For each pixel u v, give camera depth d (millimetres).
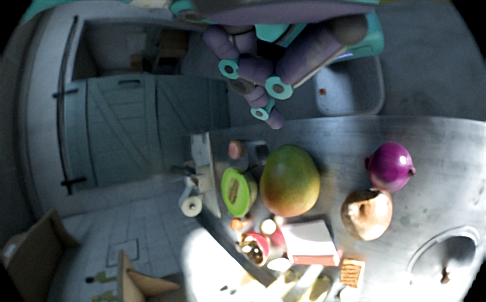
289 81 58
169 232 872
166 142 1528
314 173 235
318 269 305
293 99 1182
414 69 384
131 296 253
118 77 1076
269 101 106
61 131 769
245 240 508
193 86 1645
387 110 611
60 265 295
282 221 399
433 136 99
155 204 1309
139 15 1029
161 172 1502
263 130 402
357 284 196
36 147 549
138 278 346
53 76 567
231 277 529
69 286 220
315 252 301
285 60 52
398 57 442
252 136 443
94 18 670
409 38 322
